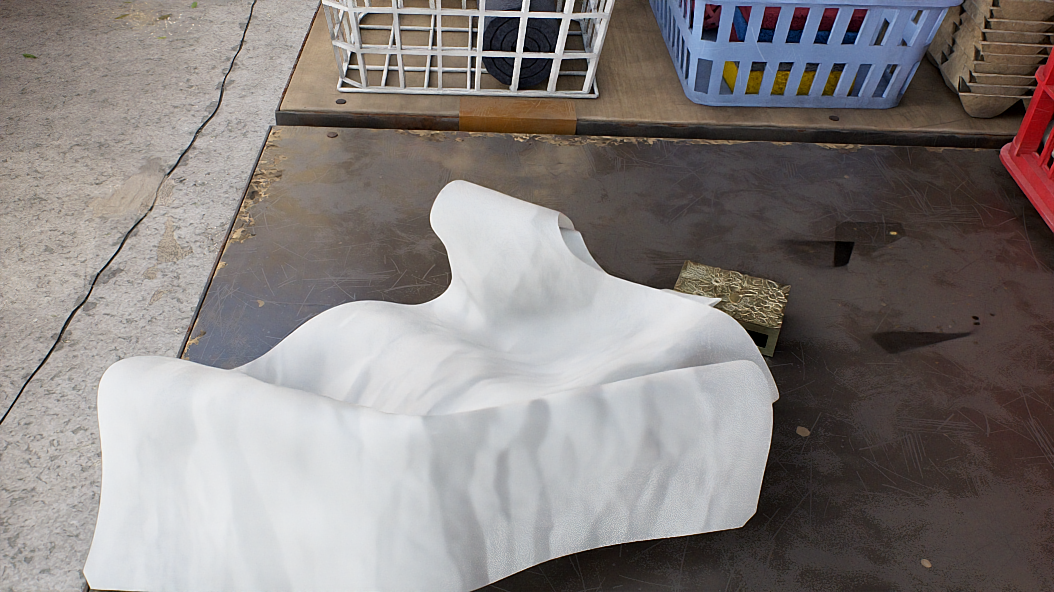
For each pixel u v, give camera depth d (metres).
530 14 0.708
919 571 0.421
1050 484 0.464
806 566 0.420
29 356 1.803
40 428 1.663
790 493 0.452
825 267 0.596
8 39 2.868
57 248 2.069
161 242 2.102
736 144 0.714
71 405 1.709
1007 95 0.746
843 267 0.597
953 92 0.799
